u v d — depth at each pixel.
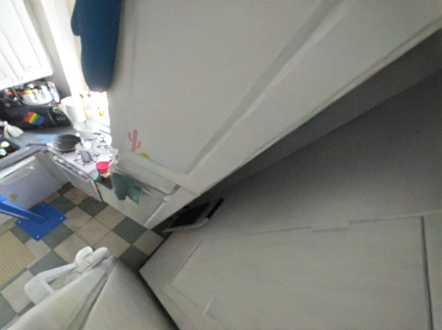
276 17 0.183
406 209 0.225
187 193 0.615
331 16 0.167
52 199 2.013
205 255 0.620
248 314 0.289
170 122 0.391
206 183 0.498
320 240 0.293
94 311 0.250
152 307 0.562
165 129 0.419
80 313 0.236
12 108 1.255
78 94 1.430
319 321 0.206
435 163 0.247
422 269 0.173
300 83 0.213
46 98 1.288
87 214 1.891
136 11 0.257
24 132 1.460
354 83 0.190
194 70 0.273
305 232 0.333
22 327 0.160
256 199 0.666
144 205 1.070
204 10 0.211
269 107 0.253
